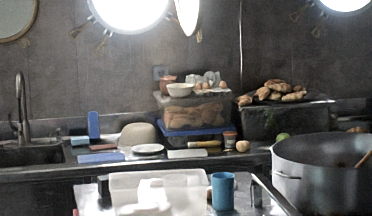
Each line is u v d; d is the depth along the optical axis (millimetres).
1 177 4428
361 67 5302
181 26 4864
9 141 5003
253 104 4839
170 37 5067
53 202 4526
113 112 5095
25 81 4973
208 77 5000
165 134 4776
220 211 3442
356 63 5291
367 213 3440
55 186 4511
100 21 4969
